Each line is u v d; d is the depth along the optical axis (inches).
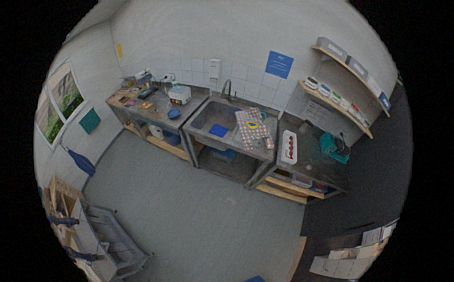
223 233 45.35
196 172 63.77
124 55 40.50
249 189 58.60
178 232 43.49
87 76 27.05
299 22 14.03
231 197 56.67
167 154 69.16
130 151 67.69
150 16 20.50
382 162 10.85
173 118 38.40
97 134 52.42
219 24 23.29
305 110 35.44
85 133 40.90
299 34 17.25
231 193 57.96
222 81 41.29
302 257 33.20
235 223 48.63
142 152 68.27
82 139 38.92
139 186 54.55
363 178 19.34
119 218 40.09
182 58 37.65
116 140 72.23
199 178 61.80
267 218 50.07
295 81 29.65
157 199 52.07
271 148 33.19
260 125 37.34
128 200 48.16
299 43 19.55
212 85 44.38
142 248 33.66
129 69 49.73
